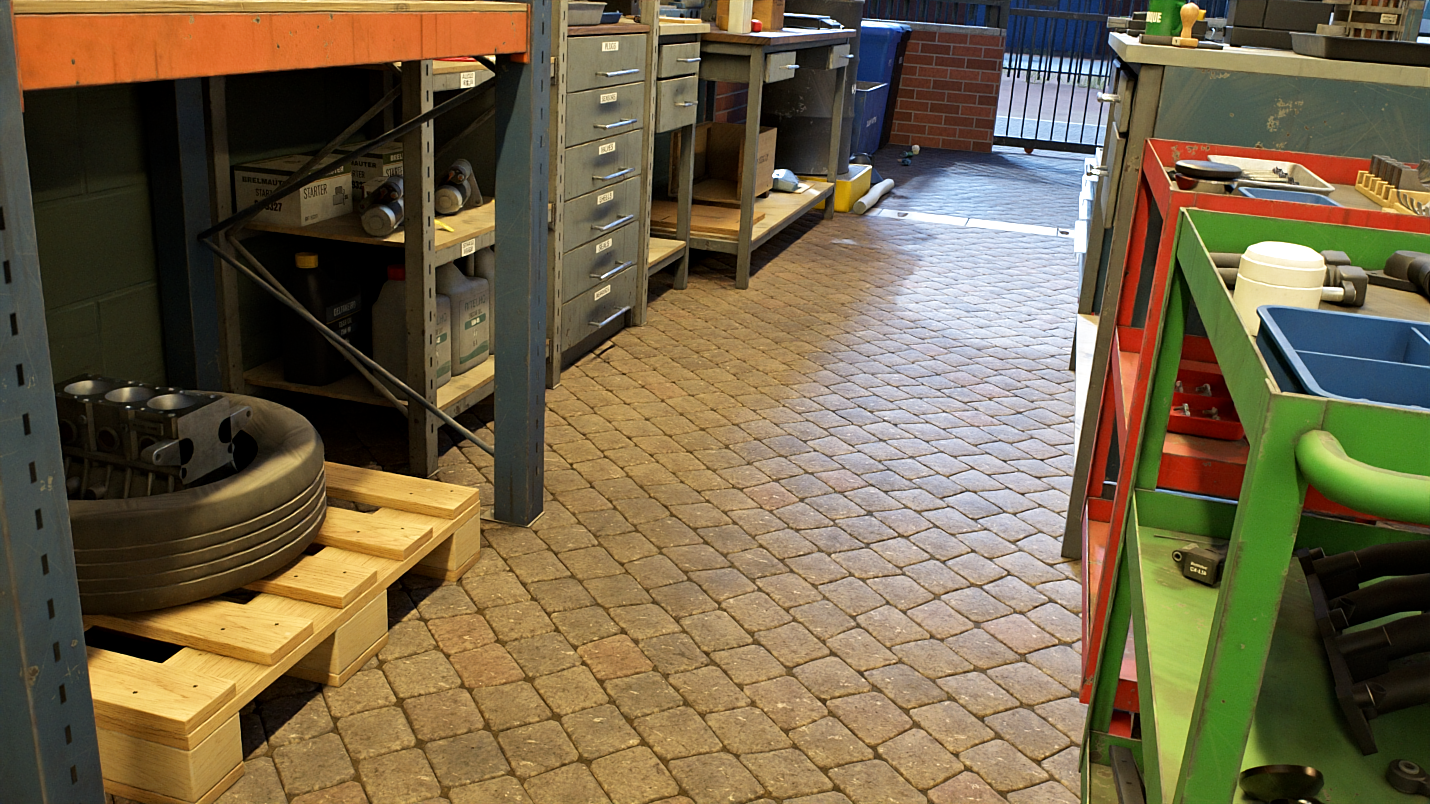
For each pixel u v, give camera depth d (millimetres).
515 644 1991
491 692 1852
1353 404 671
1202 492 1558
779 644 2045
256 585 1850
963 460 2923
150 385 1918
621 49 3384
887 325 4102
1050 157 9059
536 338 2318
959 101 9008
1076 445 2544
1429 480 612
